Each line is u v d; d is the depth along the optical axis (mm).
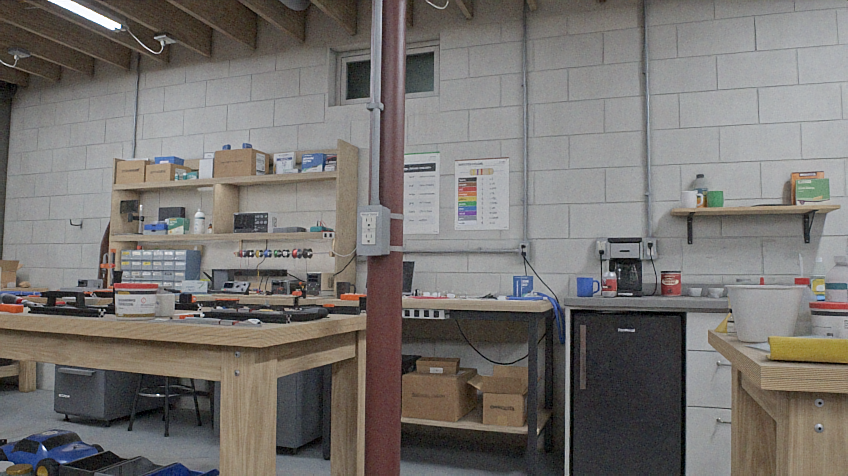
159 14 3916
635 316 2748
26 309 1670
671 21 3319
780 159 3091
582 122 3459
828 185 2863
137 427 3727
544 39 3563
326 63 4072
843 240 2968
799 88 3077
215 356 1306
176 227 4128
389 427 1431
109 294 2138
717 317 2600
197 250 4262
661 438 2673
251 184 4156
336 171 3679
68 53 4596
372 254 1401
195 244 4356
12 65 4555
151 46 4378
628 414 2729
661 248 3271
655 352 2705
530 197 3537
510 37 3636
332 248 3794
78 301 1459
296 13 4037
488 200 3620
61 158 4896
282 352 1377
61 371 3759
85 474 1739
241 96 4294
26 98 5100
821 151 3025
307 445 3430
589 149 3436
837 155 2998
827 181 2866
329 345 1590
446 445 3474
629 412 2728
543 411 3290
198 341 1251
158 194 4505
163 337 1283
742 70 3178
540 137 3541
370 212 1409
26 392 4673
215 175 4008
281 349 1373
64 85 4946
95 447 2017
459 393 3098
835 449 892
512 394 2966
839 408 894
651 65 3344
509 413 2963
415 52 3970
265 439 1290
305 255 3819
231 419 1270
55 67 4922
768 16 3146
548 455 3287
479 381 3163
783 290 1183
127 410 3839
